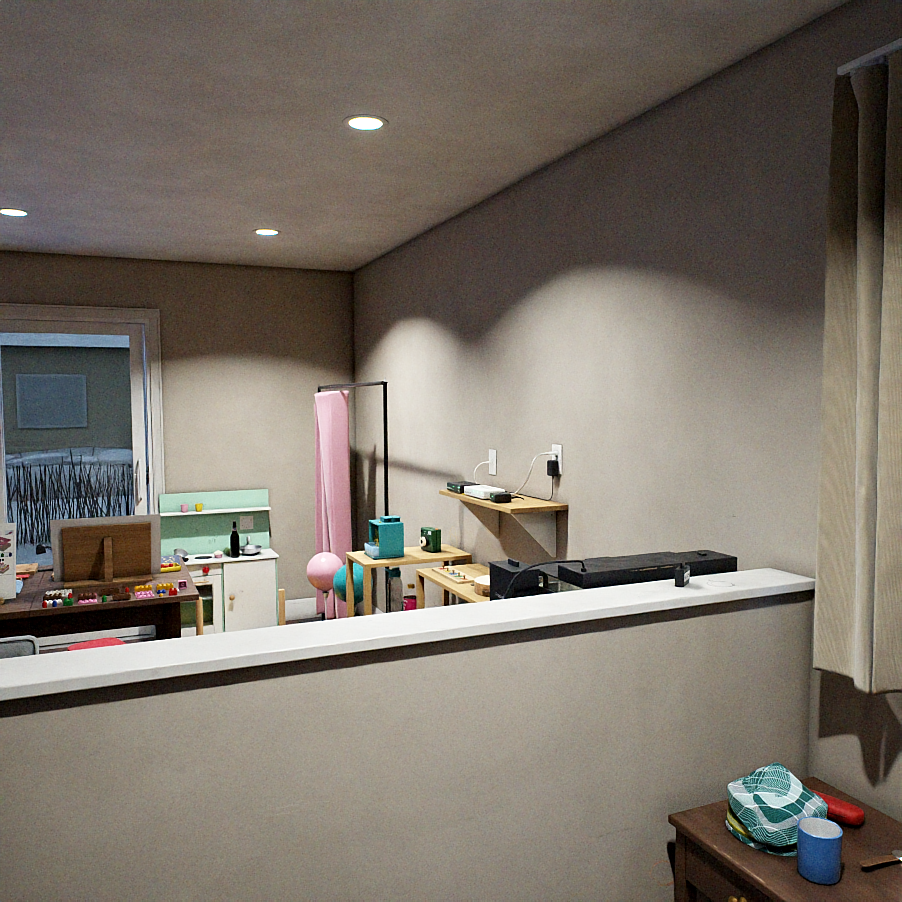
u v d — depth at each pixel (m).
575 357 2.952
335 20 1.909
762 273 2.099
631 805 1.793
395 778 1.558
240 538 5.338
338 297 5.549
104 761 1.343
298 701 1.472
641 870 1.814
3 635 2.980
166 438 5.145
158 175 3.193
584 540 2.934
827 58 1.891
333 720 1.501
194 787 1.405
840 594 1.777
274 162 3.032
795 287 2.000
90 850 1.342
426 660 1.572
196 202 3.627
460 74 2.229
